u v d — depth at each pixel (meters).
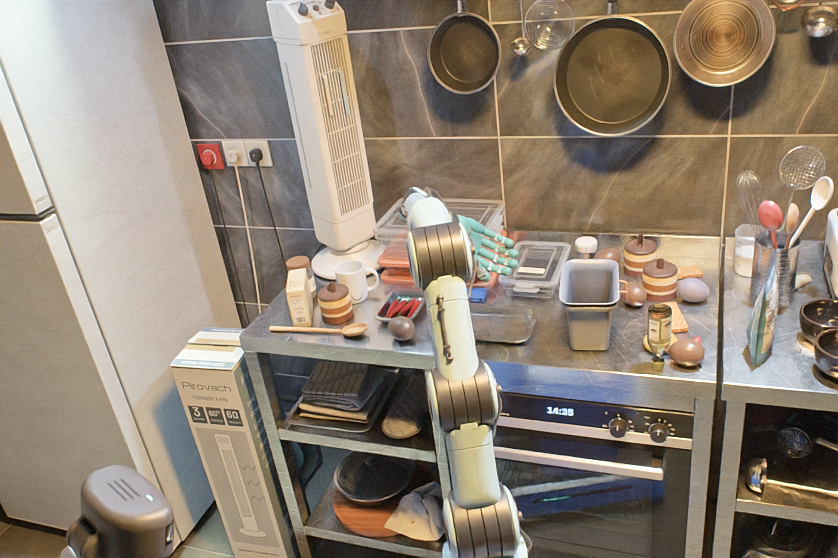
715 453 2.342
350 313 2.016
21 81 1.827
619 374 1.675
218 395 2.114
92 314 2.090
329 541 2.506
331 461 2.850
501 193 2.209
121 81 2.140
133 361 2.254
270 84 2.284
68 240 1.998
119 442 2.257
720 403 2.249
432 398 1.291
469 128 2.143
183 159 2.417
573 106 1.920
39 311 2.079
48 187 1.926
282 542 2.367
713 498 2.445
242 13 2.199
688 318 1.828
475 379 1.290
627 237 2.125
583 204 2.142
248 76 2.295
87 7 2.007
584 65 1.885
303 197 2.447
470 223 1.807
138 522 0.856
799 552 1.858
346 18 2.103
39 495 2.567
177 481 2.482
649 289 1.904
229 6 2.202
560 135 2.066
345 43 1.998
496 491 1.333
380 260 2.150
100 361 2.128
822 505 1.710
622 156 2.038
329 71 1.993
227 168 2.491
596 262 1.843
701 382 1.617
